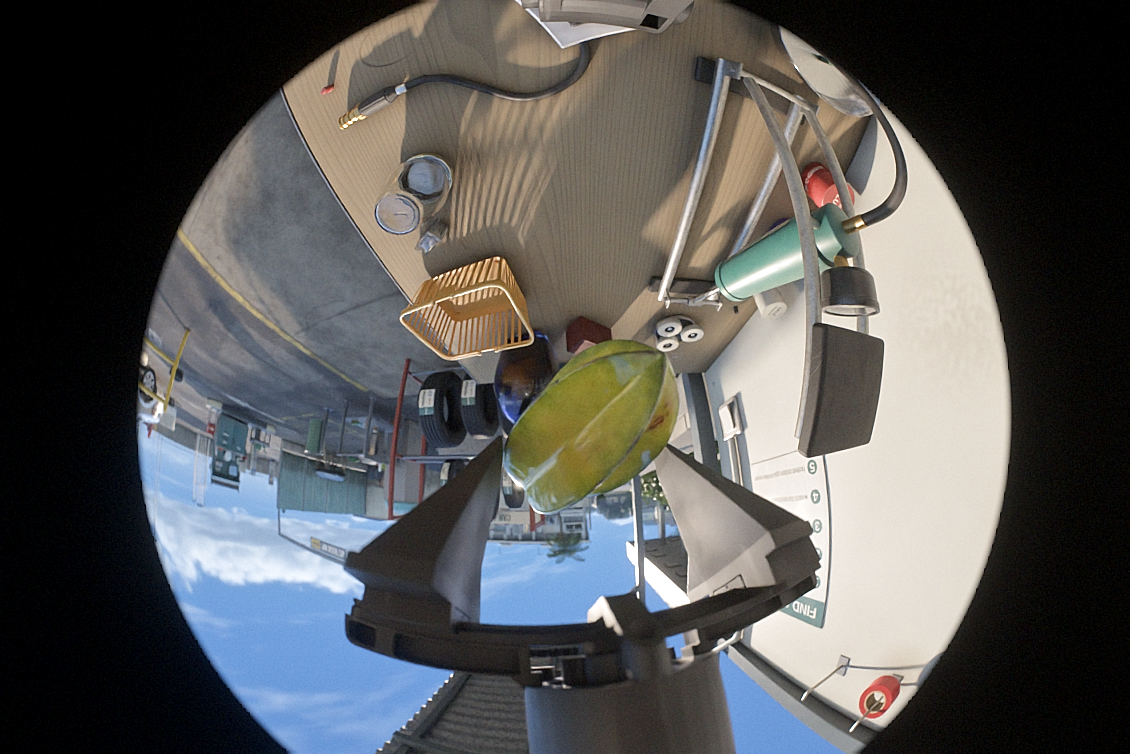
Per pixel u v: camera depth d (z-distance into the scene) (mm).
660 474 127
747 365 484
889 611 85
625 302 433
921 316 85
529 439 118
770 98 68
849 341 102
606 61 81
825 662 149
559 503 113
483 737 522
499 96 111
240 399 2136
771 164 146
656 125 148
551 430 113
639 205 252
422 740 365
